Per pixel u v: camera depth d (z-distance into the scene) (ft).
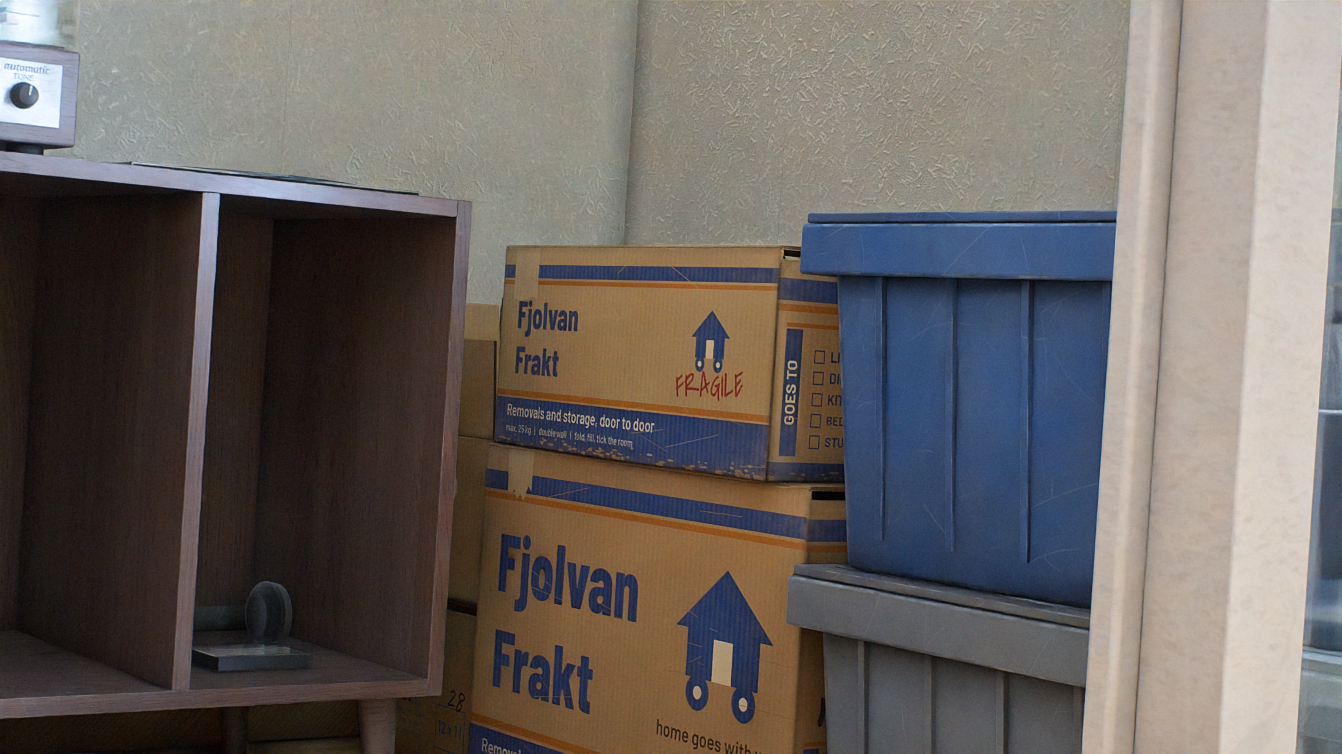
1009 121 7.824
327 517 8.020
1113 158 7.431
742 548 6.852
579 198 9.493
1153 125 3.440
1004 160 7.835
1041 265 5.754
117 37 8.199
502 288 9.277
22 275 7.875
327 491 8.028
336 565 7.951
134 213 7.253
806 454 6.763
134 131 8.257
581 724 7.495
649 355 7.222
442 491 7.418
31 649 7.504
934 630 6.037
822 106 8.631
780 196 8.809
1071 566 5.783
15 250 7.855
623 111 9.612
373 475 7.768
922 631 6.074
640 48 9.608
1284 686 3.402
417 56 8.977
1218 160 3.381
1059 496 5.808
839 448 6.836
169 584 6.914
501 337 8.010
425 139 9.018
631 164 9.623
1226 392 3.347
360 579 7.808
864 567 6.392
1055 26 7.668
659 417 7.158
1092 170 7.503
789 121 8.786
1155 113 3.441
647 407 7.217
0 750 8.016
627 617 7.311
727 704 6.879
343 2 8.761
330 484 8.013
